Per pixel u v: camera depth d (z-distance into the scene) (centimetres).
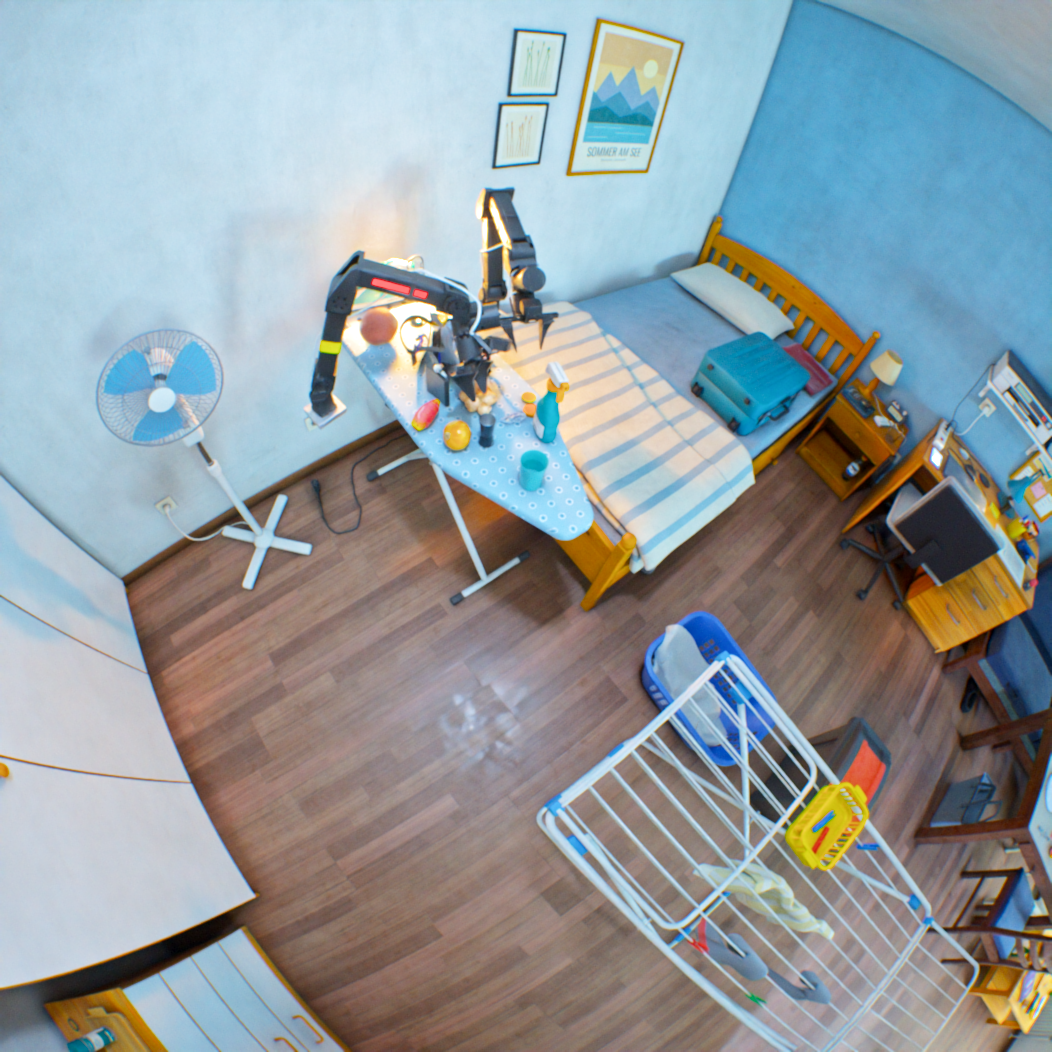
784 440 212.2
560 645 182.9
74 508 121.7
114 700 109.0
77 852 51.8
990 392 156.2
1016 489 137.2
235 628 167.4
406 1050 89.4
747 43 129.1
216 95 65.7
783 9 110.8
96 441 114.5
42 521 106.7
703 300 240.5
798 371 191.9
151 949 79.8
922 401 196.3
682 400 188.6
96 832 63.1
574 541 170.5
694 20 110.4
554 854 141.4
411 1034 94.4
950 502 142.7
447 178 134.9
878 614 206.0
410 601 184.6
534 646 181.6
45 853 41.6
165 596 167.8
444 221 150.1
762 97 166.0
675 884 67.5
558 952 120.6
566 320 202.0
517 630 184.1
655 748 155.7
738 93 159.0
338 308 86.3
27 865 34.2
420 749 156.1
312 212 115.7
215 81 62.0
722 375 182.9
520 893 132.4
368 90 91.4
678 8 102.8
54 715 73.4
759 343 197.4
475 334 101.1
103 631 123.9
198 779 133.7
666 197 205.8
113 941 41.4
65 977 34.3
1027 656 153.1
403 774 150.5
